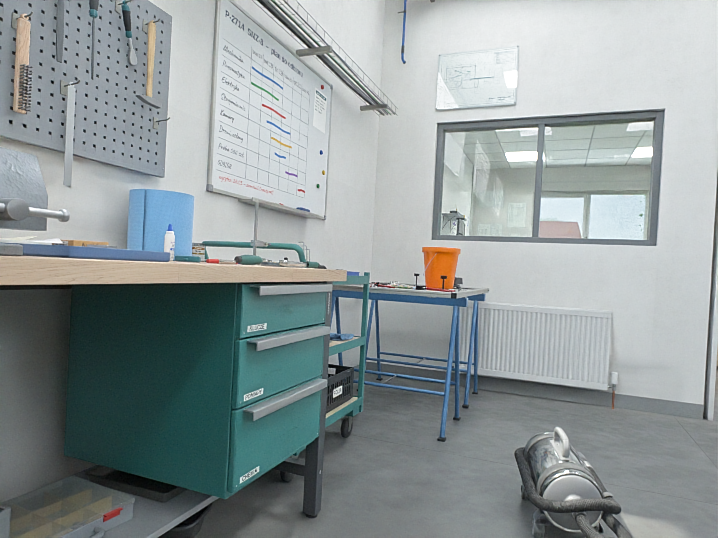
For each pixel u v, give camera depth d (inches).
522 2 147.91
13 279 27.12
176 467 52.08
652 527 70.92
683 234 131.87
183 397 51.82
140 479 59.82
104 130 64.86
